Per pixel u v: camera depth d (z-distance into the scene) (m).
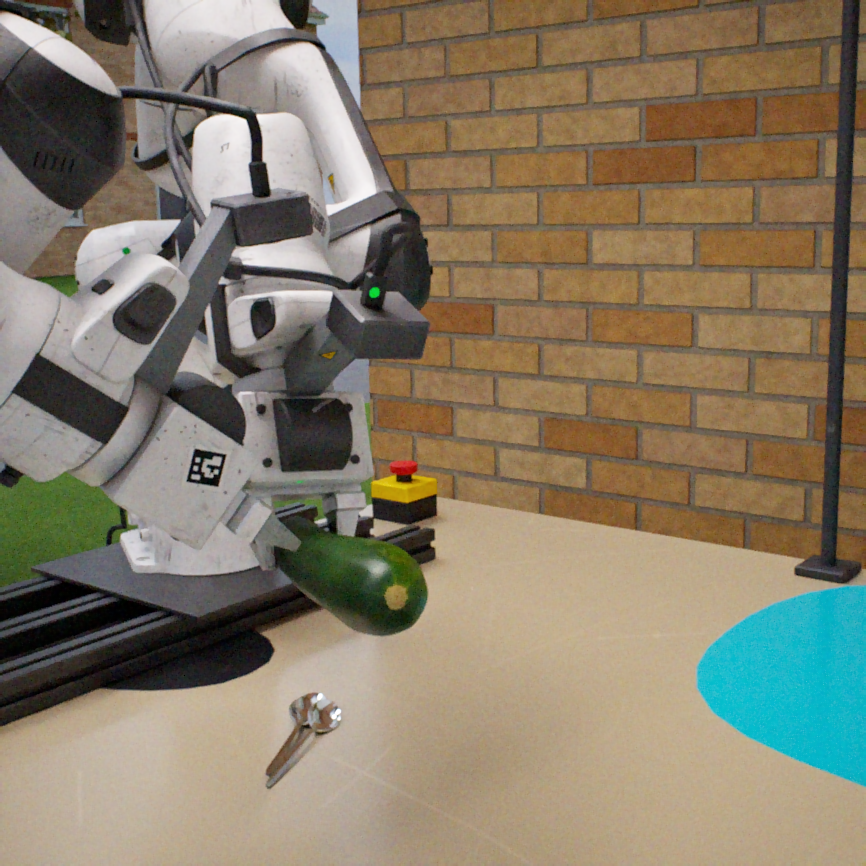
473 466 2.604
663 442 2.309
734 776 0.953
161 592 1.291
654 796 0.924
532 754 0.999
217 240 0.631
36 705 1.102
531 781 0.953
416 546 1.514
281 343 0.740
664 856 0.840
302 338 0.728
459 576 1.475
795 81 2.040
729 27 2.095
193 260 0.638
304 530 0.739
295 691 1.139
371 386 2.749
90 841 0.878
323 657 1.222
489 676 1.164
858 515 2.096
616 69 2.241
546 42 2.323
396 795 0.935
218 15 0.934
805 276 2.084
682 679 1.146
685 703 1.092
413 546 1.509
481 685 1.143
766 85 2.072
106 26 1.083
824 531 1.438
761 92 2.082
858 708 1.073
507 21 2.369
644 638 1.254
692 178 2.183
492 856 0.845
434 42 2.489
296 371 0.732
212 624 1.269
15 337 0.570
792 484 2.165
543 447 2.487
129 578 1.343
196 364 1.317
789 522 2.180
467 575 1.478
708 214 2.176
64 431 0.587
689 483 2.291
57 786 0.962
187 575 1.349
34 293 0.588
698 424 2.257
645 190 2.245
